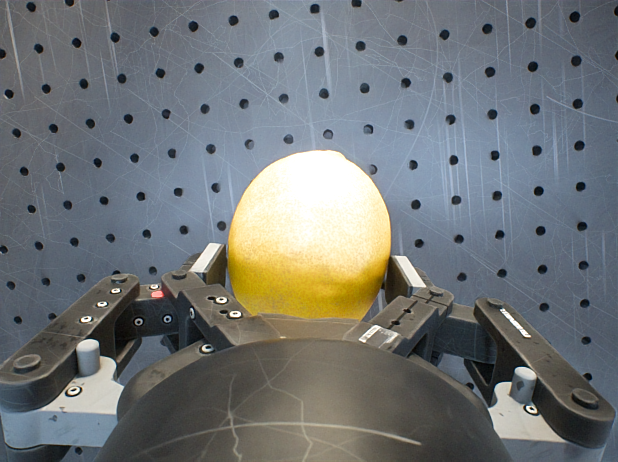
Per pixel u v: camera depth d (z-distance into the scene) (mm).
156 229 270
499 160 253
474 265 262
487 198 257
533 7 241
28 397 87
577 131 249
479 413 63
